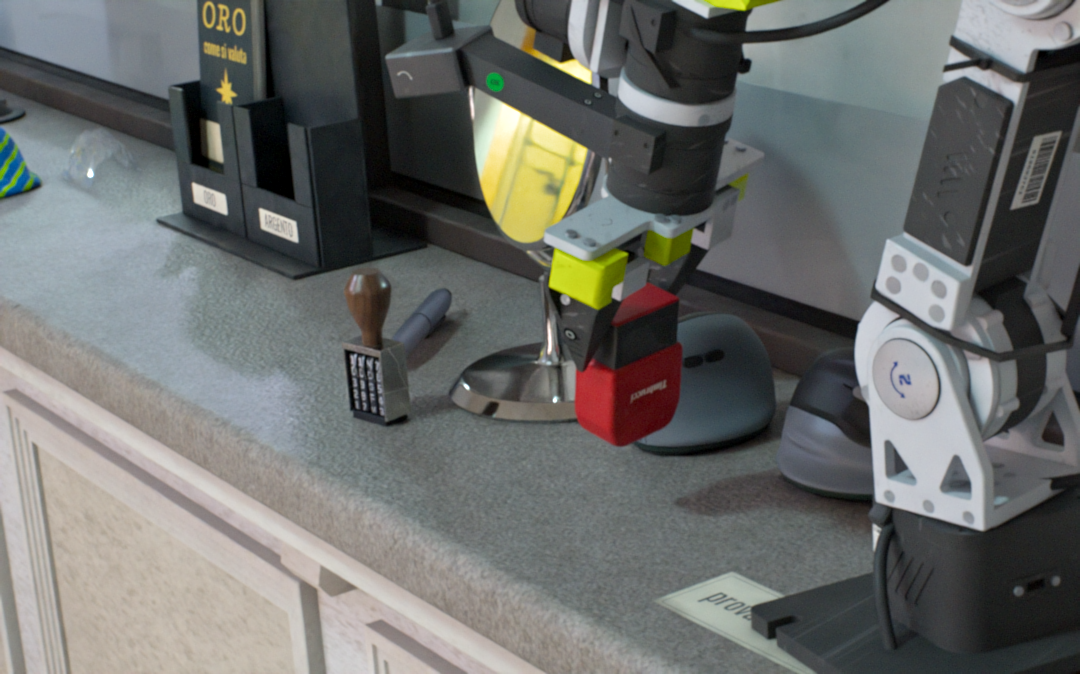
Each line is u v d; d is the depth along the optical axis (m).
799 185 1.506
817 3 1.530
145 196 2.033
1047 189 1.039
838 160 1.467
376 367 1.426
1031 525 1.056
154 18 2.284
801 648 1.084
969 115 1.000
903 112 1.484
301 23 1.793
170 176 2.097
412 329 1.553
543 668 1.182
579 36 1.154
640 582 1.189
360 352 1.430
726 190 1.220
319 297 1.705
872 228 1.455
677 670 1.092
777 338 1.472
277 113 1.848
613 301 1.176
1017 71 0.978
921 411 1.050
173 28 2.252
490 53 1.198
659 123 1.141
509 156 1.451
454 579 1.239
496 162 1.468
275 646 2.079
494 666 1.287
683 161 1.152
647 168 1.143
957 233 1.021
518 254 1.710
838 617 1.109
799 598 1.133
